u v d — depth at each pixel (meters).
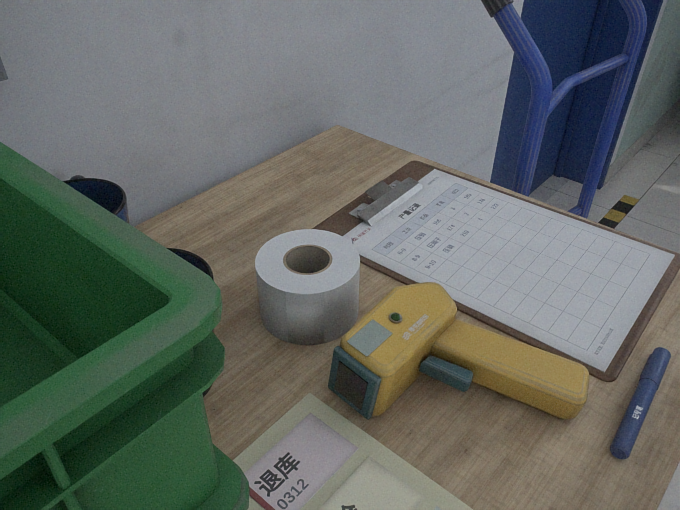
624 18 2.154
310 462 0.445
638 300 0.586
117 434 0.156
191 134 0.741
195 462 0.197
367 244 0.658
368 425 0.474
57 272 0.222
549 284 0.605
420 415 0.482
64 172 0.633
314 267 0.573
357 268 0.532
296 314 0.520
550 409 0.472
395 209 0.714
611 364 0.522
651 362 0.510
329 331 0.538
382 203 0.712
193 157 0.758
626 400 0.495
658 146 2.818
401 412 0.484
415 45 1.038
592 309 0.576
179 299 0.162
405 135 1.133
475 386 0.506
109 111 0.644
